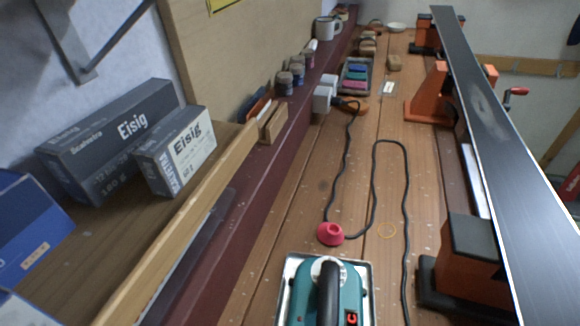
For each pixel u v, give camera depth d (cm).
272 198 56.2
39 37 23.7
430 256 44.6
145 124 30.3
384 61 115.6
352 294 37.4
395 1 148.4
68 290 20.7
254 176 49.1
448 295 39.9
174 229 23.3
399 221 53.6
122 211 26.4
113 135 26.8
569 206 160.8
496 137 47.6
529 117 165.3
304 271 40.1
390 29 143.8
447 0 141.5
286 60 81.7
